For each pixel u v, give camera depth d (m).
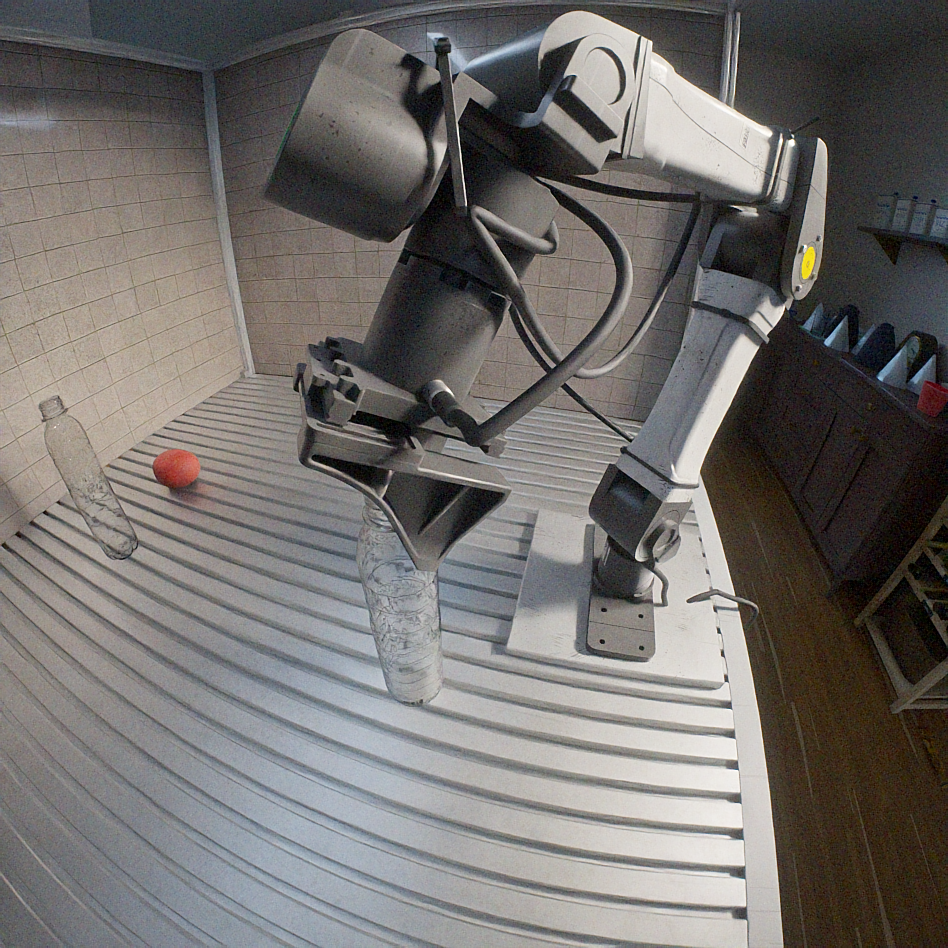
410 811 0.276
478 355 0.186
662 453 0.332
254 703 0.338
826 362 1.512
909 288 1.310
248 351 1.000
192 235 0.759
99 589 0.440
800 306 1.959
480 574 0.485
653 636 0.378
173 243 0.718
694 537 0.509
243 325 0.961
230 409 0.858
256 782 0.279
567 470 0.664
